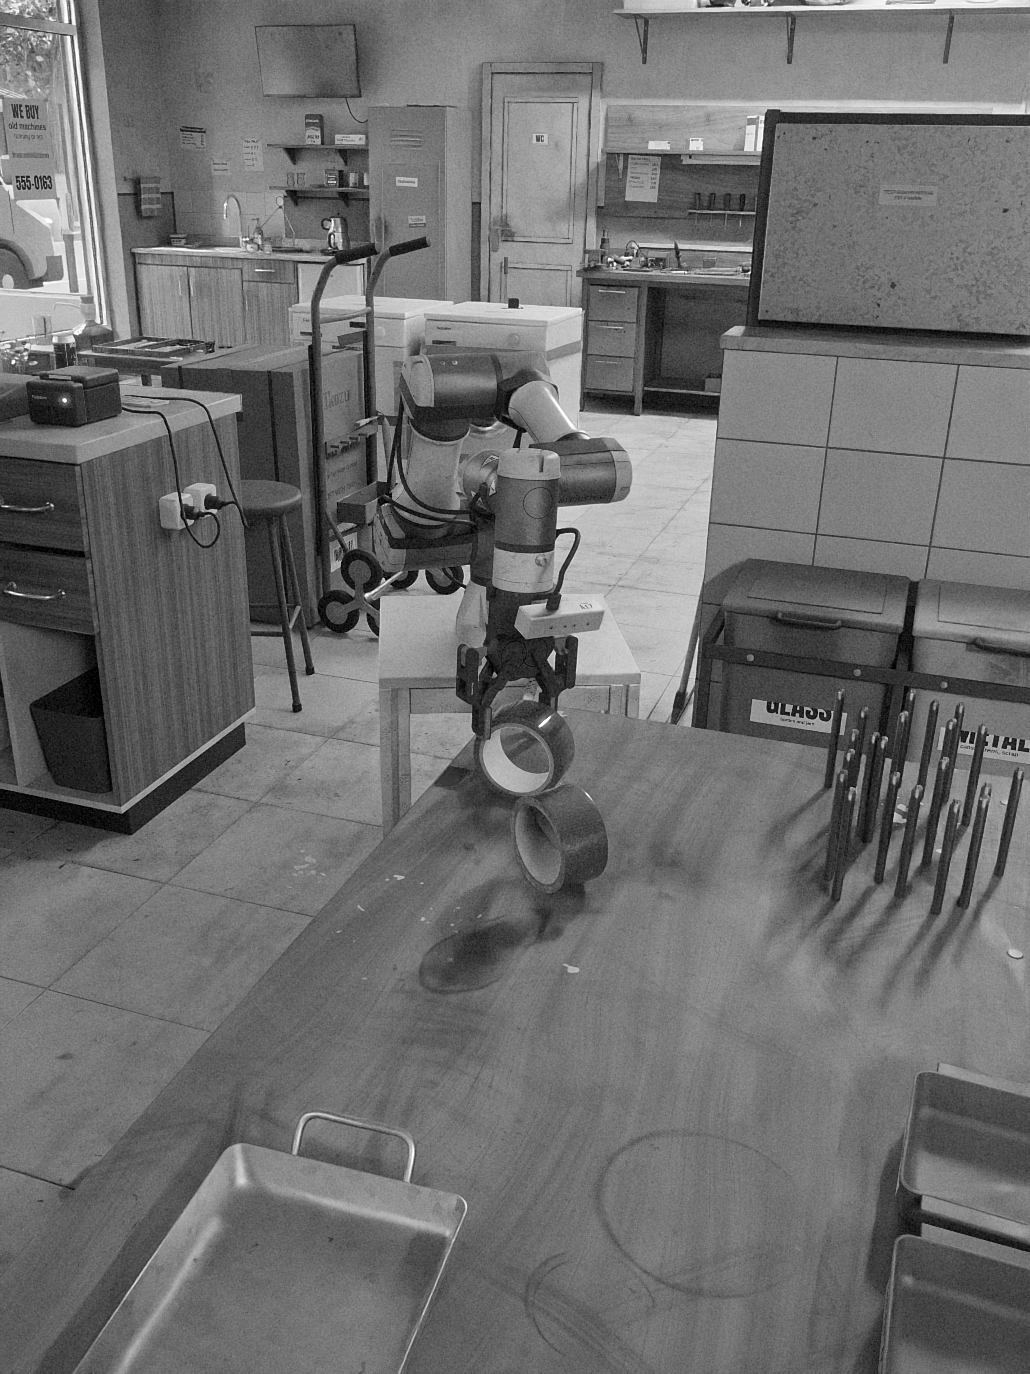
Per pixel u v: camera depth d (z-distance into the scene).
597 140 7.863
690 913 1.143
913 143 2.640
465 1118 0.893
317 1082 0.925
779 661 2.574
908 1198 0.794
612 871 1.208
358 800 3.111
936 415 2.683
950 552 2.778
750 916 1.141
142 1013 2.326
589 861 1.137
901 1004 1.025
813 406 2.761
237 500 2.963
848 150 2.686
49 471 2.534
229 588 3.147
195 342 7.052
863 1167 0.857
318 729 3.490
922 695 2.530
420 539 1.593
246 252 8.444
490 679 1.286
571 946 1.091
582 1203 0.822
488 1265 0.775
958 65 7.109
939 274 2.716
